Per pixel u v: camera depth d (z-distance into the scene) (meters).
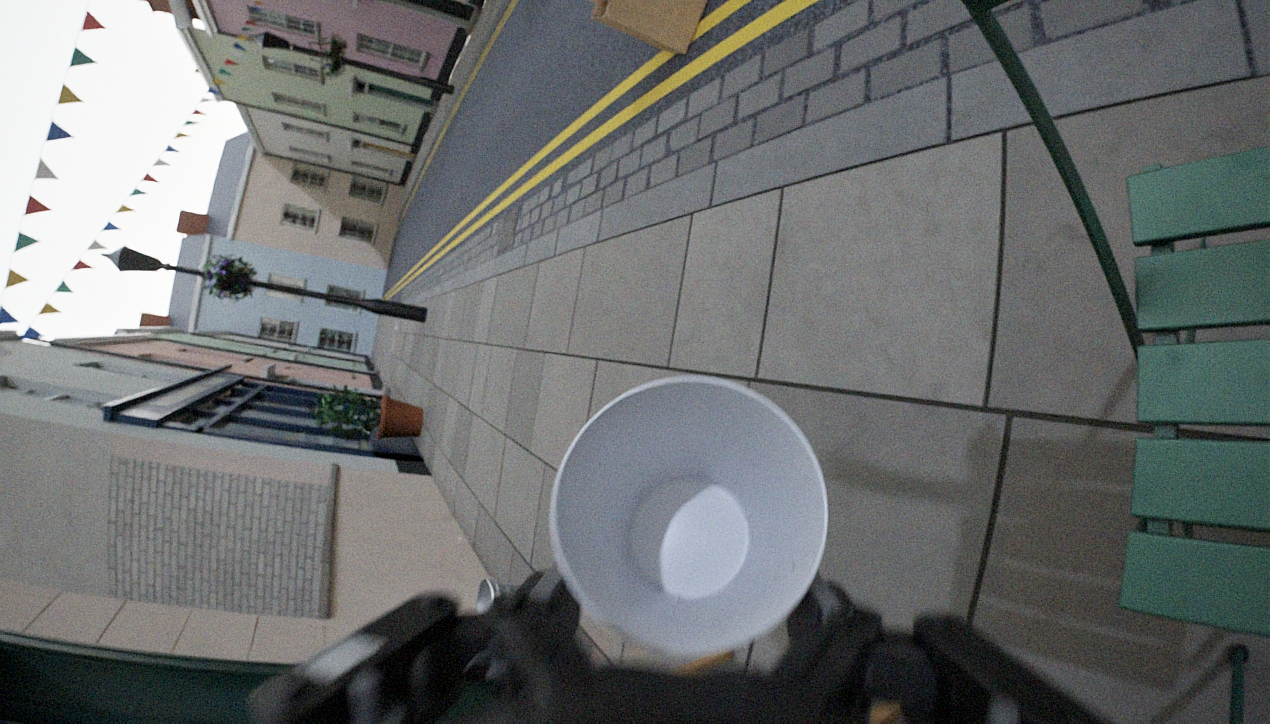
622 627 0.141
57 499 3.573
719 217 1.661
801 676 0.082
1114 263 0.338
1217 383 0.281
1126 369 0.660
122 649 1.432
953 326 0.938
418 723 0.100
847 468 1.101
